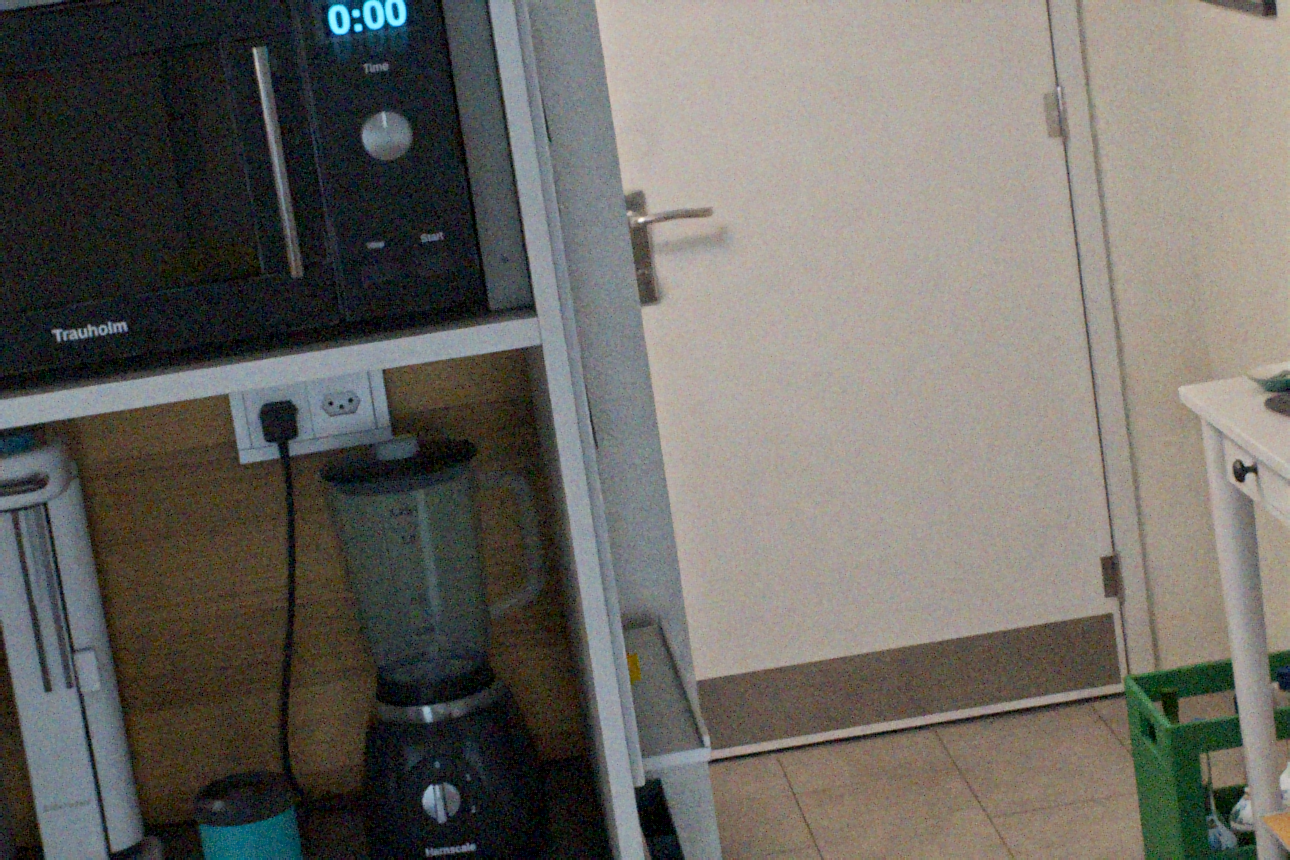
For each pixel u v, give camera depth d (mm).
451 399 3205
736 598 6169
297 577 3223
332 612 3233
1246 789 5172
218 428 3189
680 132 6001
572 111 3179
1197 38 5860
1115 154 6079
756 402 6105
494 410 3211
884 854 5601
